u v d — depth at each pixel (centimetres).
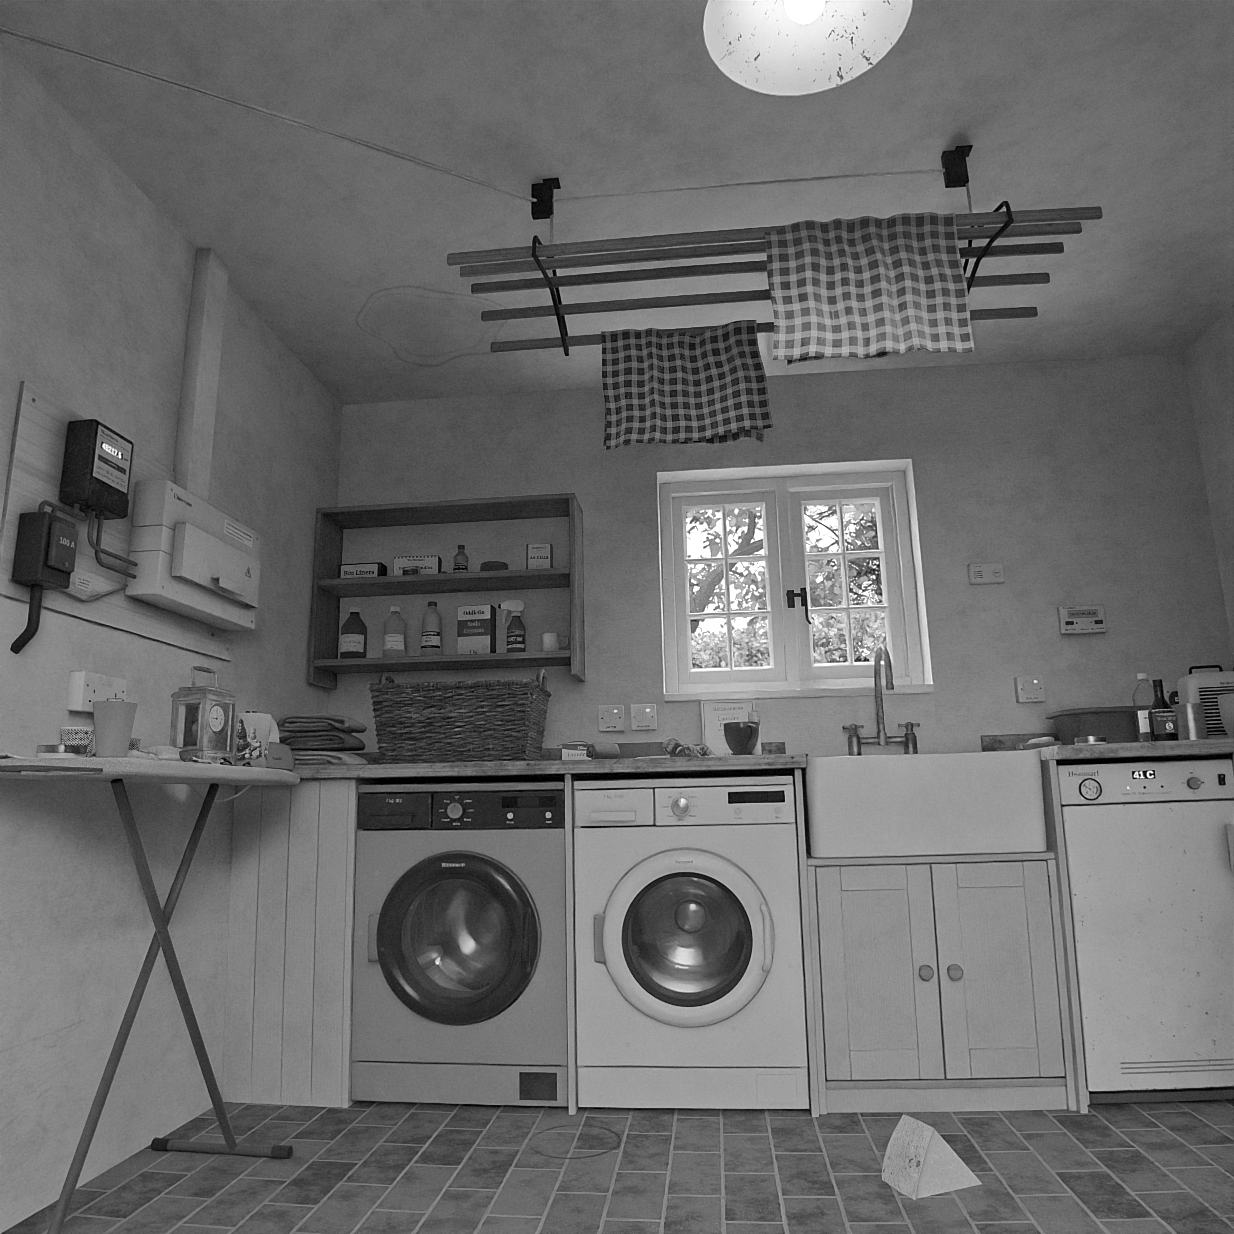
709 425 221.1
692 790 237.2
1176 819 221.7
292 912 241.7
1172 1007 213.1
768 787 235.2
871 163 212.9
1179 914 217.2
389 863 242.5
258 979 239.0
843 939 226.9
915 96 191.4
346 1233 160.2
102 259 200.2
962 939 224.3
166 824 217.7
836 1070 220.7
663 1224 162.9
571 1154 197.7
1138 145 205.4
